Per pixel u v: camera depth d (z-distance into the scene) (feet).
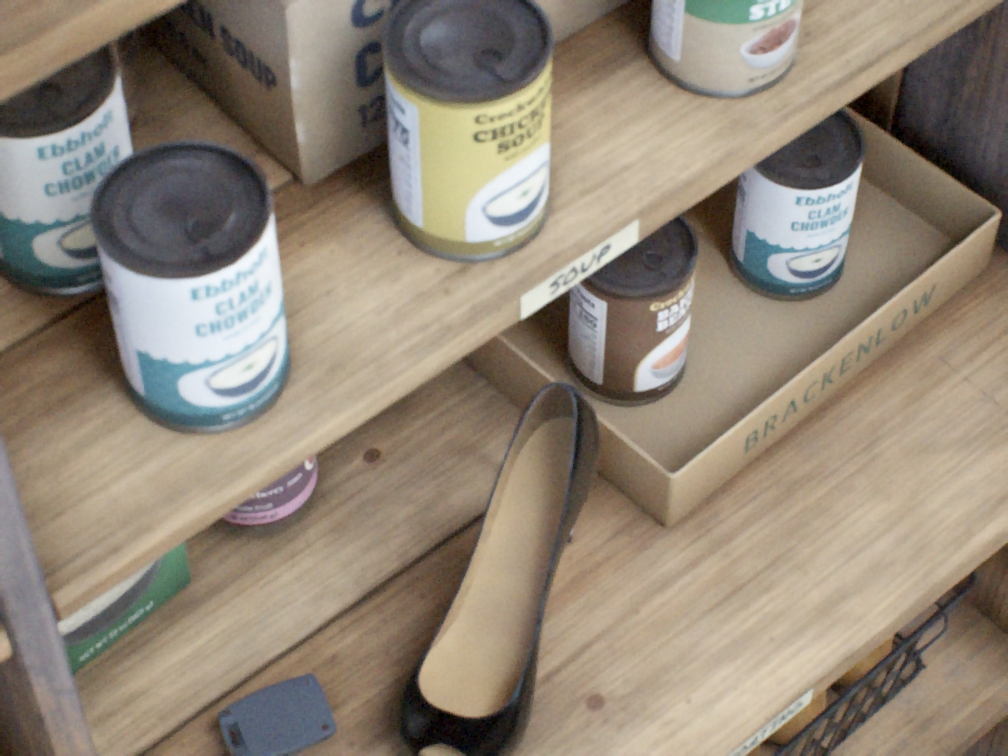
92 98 3.278
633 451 4.456
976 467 4.638
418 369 3.449
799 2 3.698
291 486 4.438
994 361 4.809
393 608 4.427
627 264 4.492
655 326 4.525
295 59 3.423
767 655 4.362
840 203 4.688
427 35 3.359
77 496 3.275
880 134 4.983
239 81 3.628
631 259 4.500
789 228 4.716
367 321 3.478
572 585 4.461
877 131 4.985
